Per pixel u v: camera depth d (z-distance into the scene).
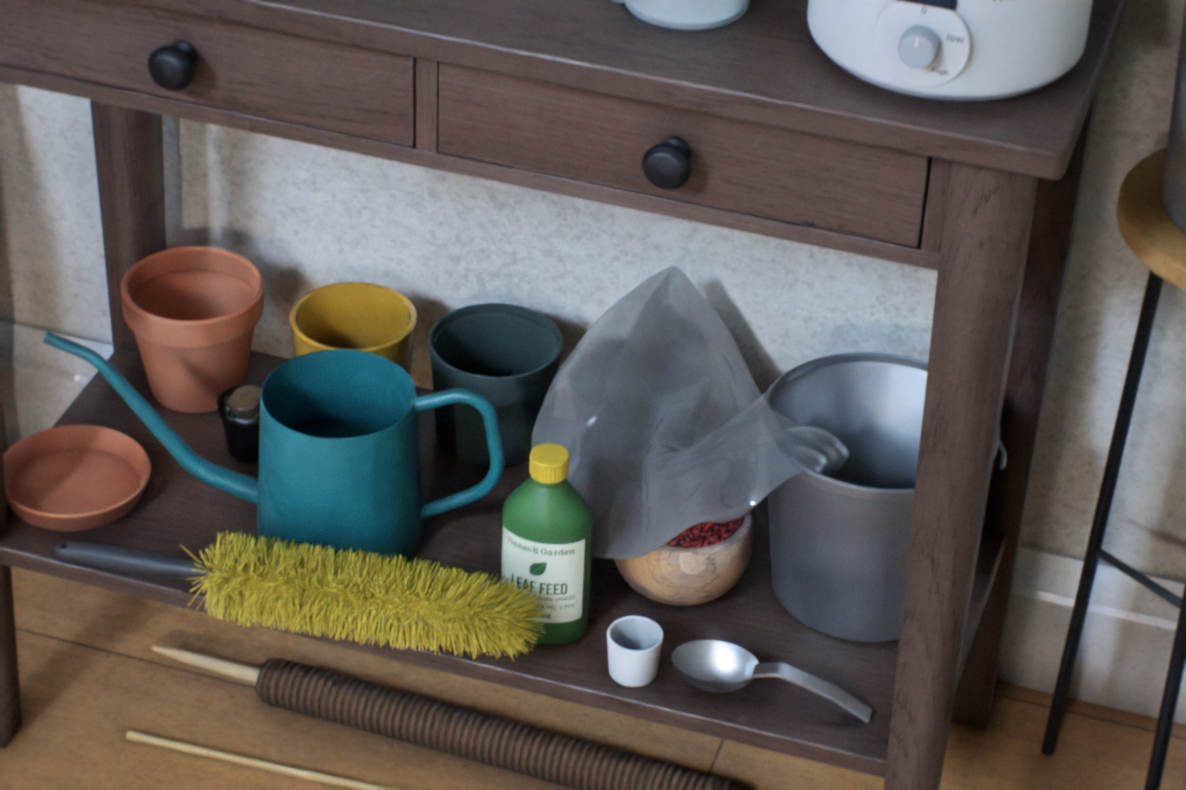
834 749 2.289
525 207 2.594
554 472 2.287
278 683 2.605
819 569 2.354
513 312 2.595
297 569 2.361
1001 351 2.021
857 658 2.377
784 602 2.417
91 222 2.755
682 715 2.317
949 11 1.889
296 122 2.115
